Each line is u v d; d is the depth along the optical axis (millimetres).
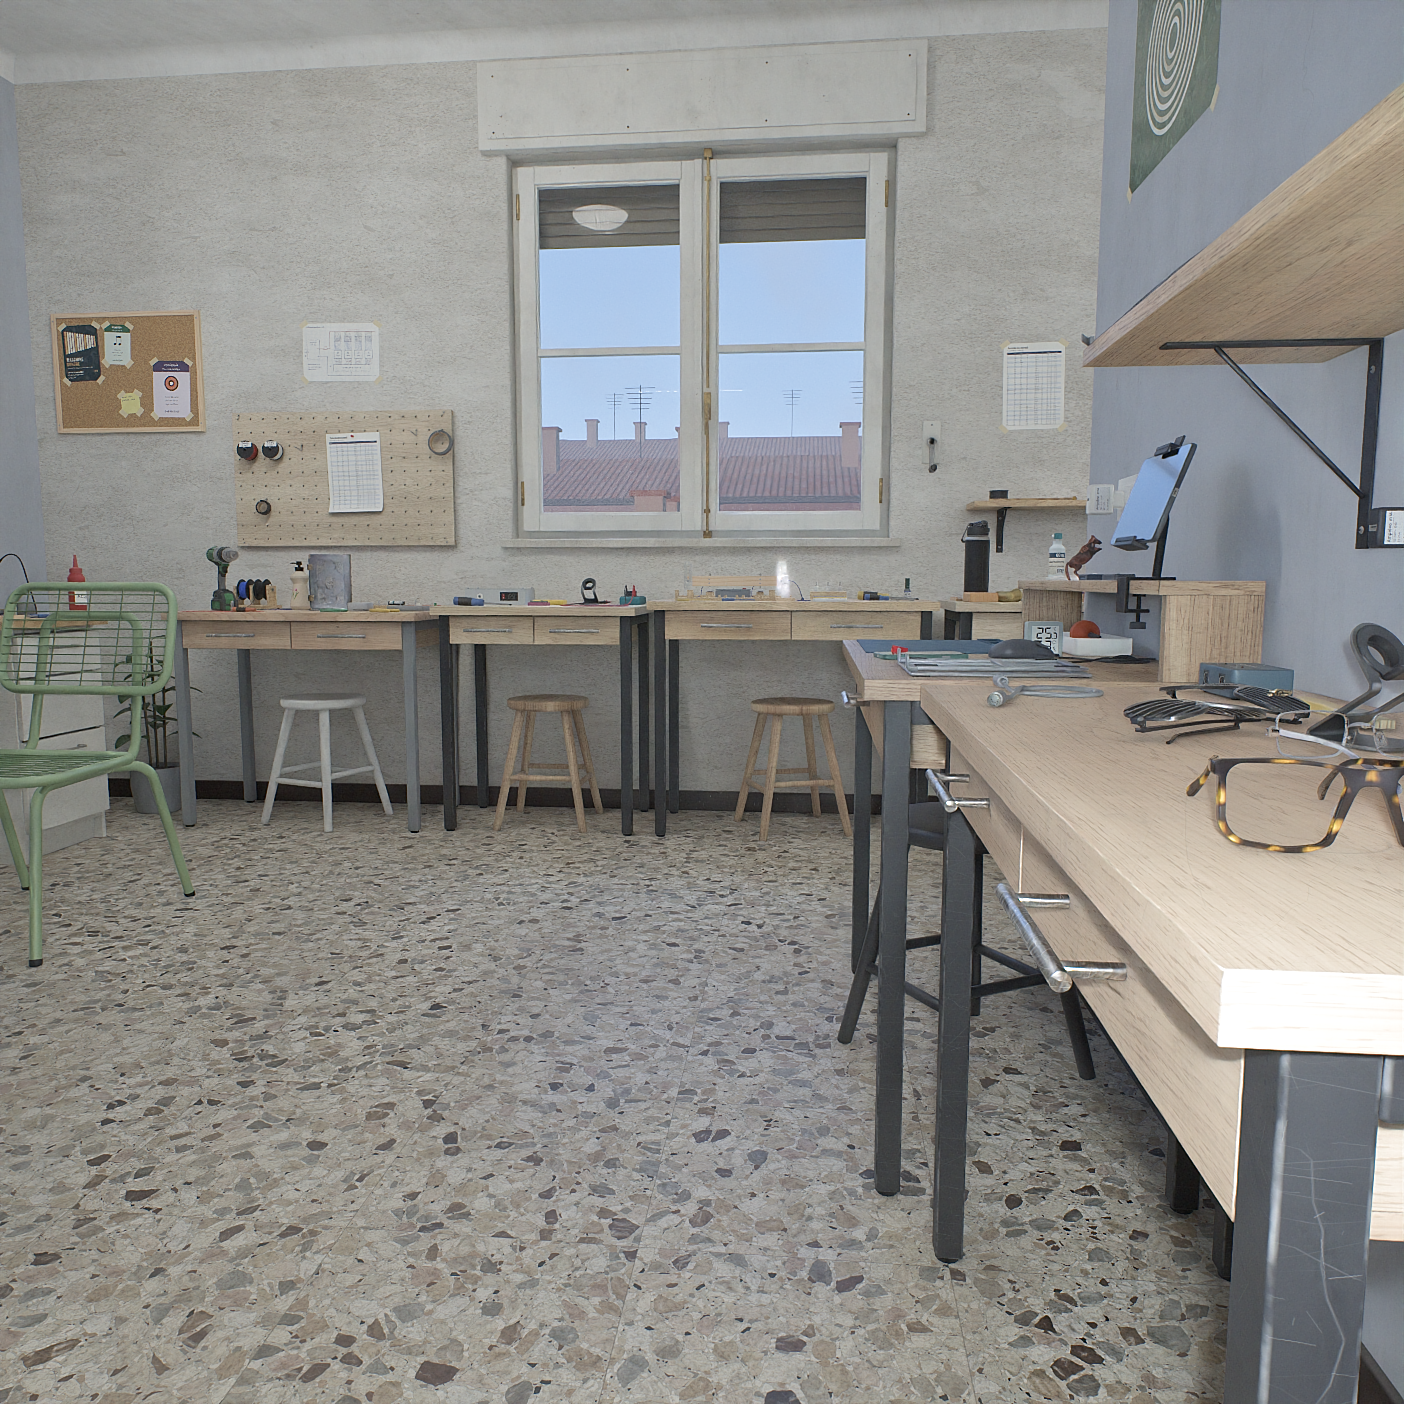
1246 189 1474
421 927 2715
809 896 2982
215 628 3715
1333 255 832
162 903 2915
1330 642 1221
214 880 3138
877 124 3717
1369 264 856
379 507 4066
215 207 4041
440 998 2255
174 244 4074
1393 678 826
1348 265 858
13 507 4097
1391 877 478
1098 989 633
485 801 4123
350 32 3825
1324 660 1235
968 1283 1343
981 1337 1247
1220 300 966
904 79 3684
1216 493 1569
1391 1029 362
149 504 4201
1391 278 895
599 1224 1465
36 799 2471
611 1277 1354
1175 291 948
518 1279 1350
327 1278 1352
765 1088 1857
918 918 2789
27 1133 1705
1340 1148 388
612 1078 1894
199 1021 2137
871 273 3844
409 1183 1564
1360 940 395
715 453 3975
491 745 4163
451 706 3703
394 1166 1610
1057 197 3723
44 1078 1893
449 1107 1789
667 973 2399
